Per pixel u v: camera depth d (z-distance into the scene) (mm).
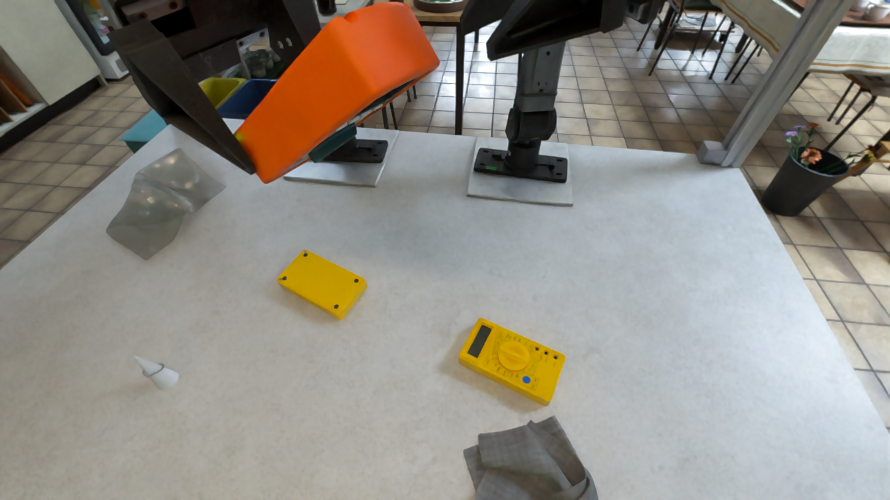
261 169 279
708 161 791
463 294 591
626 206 716
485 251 649
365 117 292
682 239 658
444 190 757
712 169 786
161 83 227
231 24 275
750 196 728
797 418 458
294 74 211
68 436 461
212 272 630
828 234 1740
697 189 745
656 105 2548
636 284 596
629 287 593
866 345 1370
